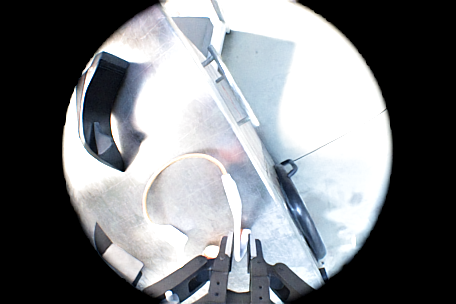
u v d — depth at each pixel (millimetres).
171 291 83
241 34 894
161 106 163
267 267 112
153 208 203
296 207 452
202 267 107
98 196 226
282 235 172
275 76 920
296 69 884
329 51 812
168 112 163
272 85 937
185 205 189
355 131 893
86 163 214
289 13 800
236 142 156
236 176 165
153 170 186
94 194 228
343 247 1103
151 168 186
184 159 173
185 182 181
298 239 171
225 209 179
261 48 893
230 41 918
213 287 84
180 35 152
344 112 882
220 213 181
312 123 942
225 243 143
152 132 173
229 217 180
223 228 186
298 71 884
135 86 164
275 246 178
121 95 170
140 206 207
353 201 1000
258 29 866
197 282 109
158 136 173
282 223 168
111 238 250
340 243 1100
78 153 214
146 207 205
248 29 878
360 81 812
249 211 173
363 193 970
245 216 175
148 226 215
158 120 168
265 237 177
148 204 203
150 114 168
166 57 149
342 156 948
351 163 945
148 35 146
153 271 247
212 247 190
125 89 167
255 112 998
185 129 164
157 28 143
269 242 178
